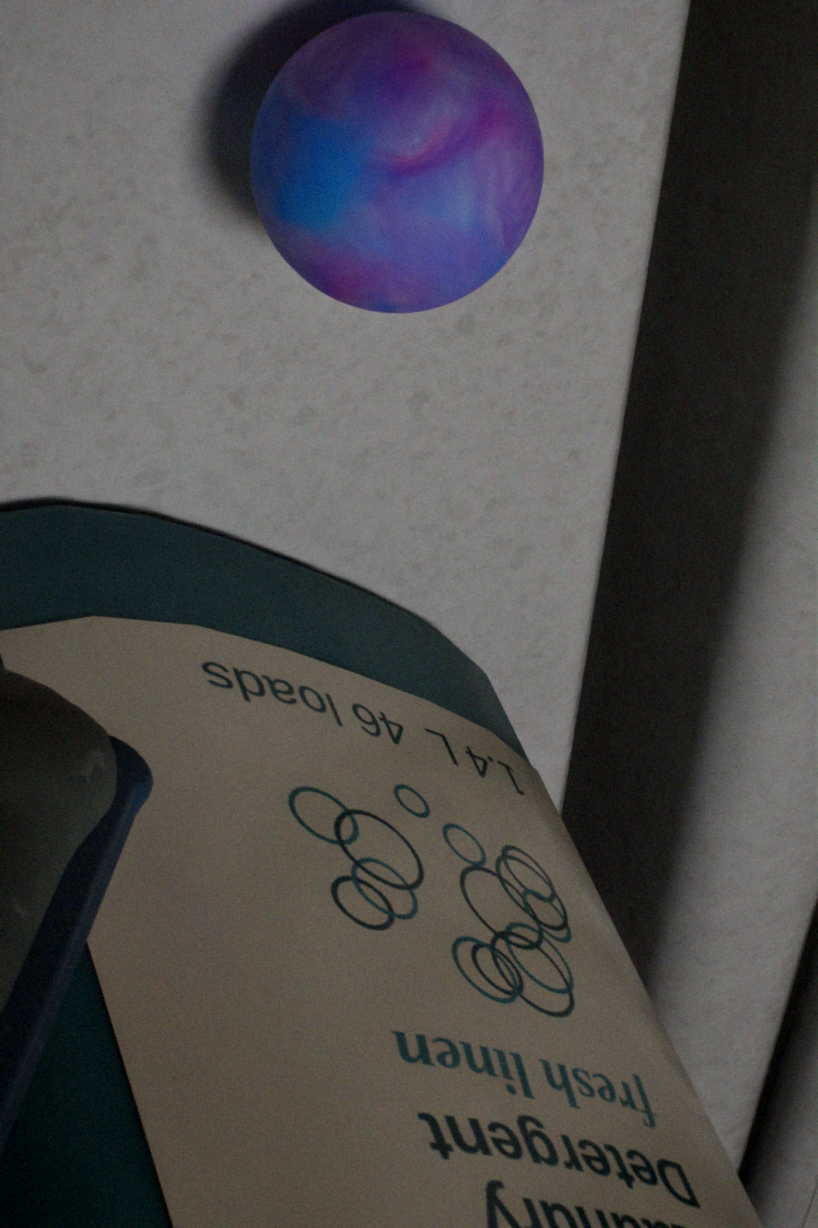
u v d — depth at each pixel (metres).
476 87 0.270
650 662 0.457
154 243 0.303
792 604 0.406
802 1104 0.532
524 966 0.307
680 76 0.391
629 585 0.460
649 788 0.471
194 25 0.283
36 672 0.300
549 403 0.348
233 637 0.320
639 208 0.328
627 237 0.330
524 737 0.403
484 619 0.377
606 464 0.363
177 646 0.311
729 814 0.447
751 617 0.412
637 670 0.465
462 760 0.338
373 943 0.287
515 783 0.347
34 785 0.100
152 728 0.297
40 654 0.303
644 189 0.326
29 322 0.305
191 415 0.326
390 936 0.290
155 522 0.331
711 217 0.390
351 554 0.356
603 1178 0.282
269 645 0.324
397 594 0.366
